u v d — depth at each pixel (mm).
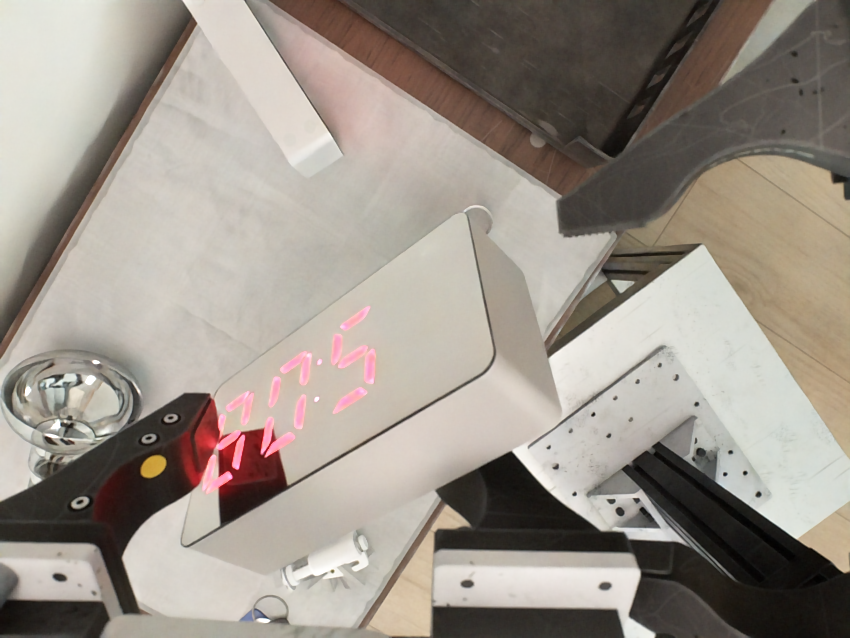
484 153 428
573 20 419
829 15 119
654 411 785
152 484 174
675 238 1250
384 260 432
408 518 453
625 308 779
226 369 435
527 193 432
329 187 426
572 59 421
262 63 354
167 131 416
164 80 413
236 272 429
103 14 356
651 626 157
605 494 762
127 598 141
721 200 1247
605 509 787
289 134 359
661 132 137
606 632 128
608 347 784
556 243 437
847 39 119
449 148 427
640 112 391
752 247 1260
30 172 378
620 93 425
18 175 369
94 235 421
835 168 138
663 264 816
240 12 351
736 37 429
